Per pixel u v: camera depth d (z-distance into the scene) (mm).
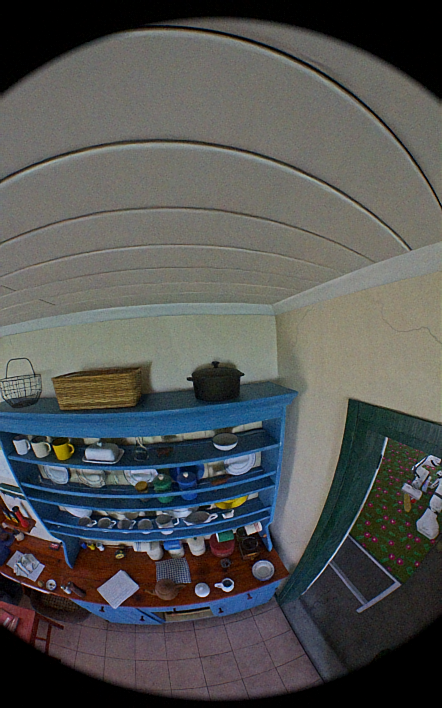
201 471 808
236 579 551
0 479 499
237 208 192
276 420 753
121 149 78
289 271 418
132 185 129
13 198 67
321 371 600
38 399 587
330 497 474
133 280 421
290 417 808
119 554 626
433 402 206
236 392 652
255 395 663
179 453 689
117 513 707
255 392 706
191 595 442
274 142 84
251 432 855
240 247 307
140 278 416
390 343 324
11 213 83
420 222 116
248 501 906
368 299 374
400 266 242
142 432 575
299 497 680
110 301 567
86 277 339
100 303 566
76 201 122
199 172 126
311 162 99
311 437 649
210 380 608
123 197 144
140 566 599
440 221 88
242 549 723
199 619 471
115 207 157
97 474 686
